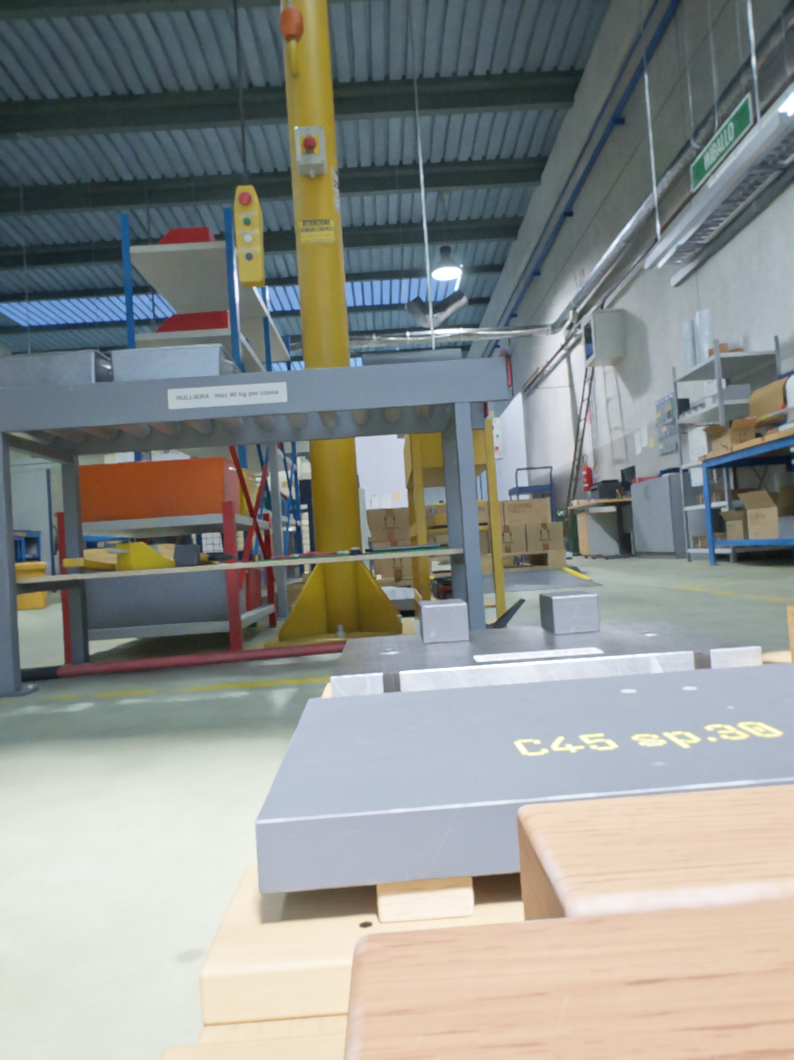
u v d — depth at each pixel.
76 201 13.310
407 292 19.863
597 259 10.911
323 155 2.551
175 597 2.505
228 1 8.635
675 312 8.240
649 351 9.096
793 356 5.978
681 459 7.064
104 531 2.476
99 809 0.924
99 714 1.532
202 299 3.971
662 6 8.042
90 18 9.368
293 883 0.299
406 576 4.144
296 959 0.285
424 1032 0.131
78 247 15.518
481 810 0.303
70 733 1.370
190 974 0.539
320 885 0.299
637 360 9.532
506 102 11.058
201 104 10.958
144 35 9.673
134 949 0.579
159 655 2.472
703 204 5.036
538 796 0.306
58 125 10.924
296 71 2.104
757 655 0.615
